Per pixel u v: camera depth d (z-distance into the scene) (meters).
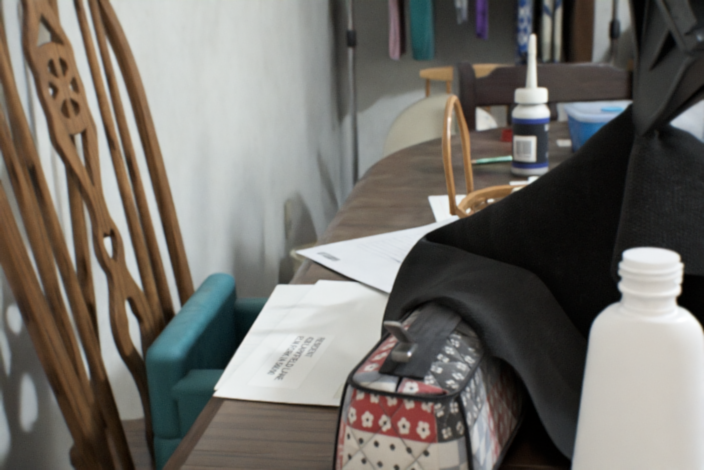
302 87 2.966
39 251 0.936
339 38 3.620
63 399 0.917
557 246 0.524
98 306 1.408
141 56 1.578
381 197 1.104
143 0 1.586
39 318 0.887
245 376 0.587
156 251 1.238
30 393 1.198
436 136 2.216
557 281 0.541
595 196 0.496
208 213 1.965
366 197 1.107
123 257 1.115
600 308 0.531
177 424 0.979
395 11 3.130
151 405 0.982
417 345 0.398
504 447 0.442
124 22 1.503
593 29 2.955
